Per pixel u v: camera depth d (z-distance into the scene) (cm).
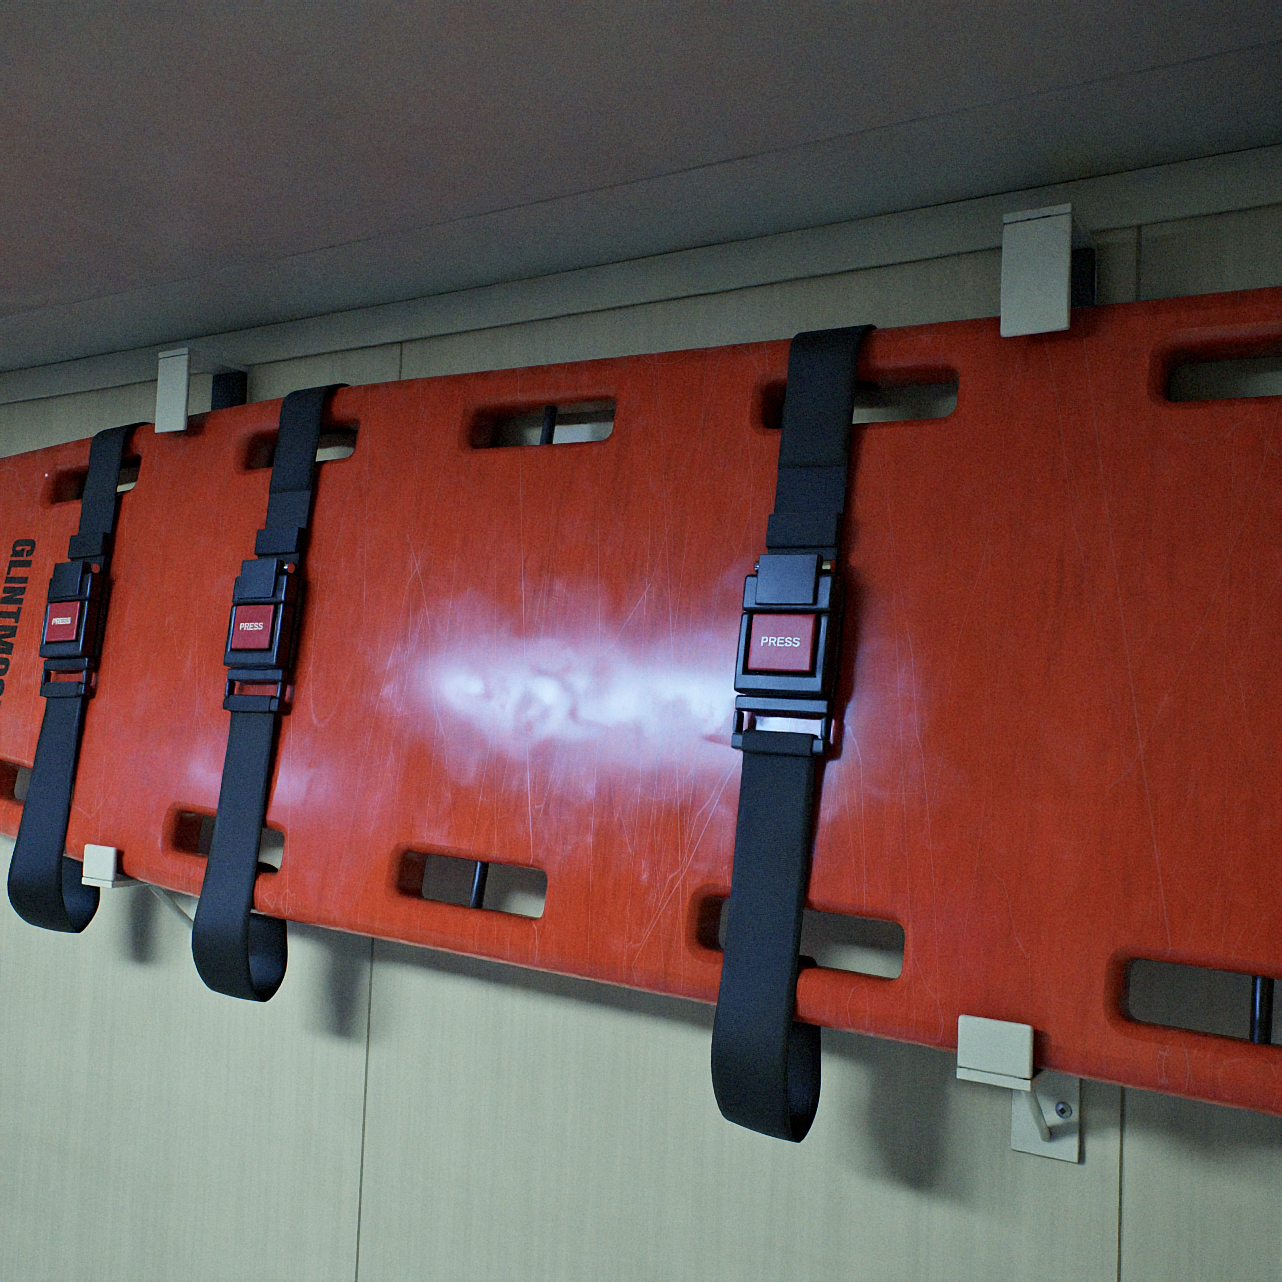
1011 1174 78.3
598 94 70.9
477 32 64.9
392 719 94.8
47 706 114.8
